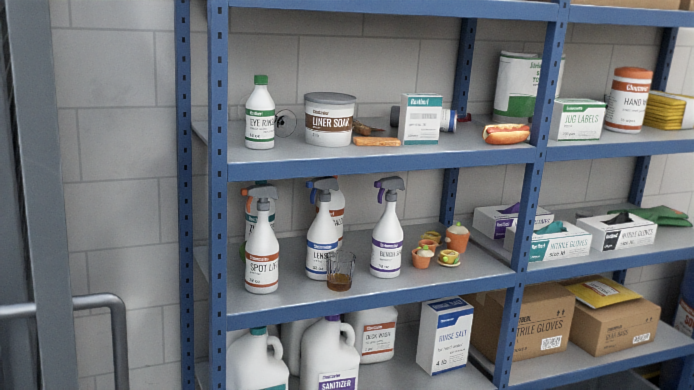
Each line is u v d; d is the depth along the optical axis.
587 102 1.898
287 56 1.897
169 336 2.024
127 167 1.810
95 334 1.924
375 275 1.826
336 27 1.930
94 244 1.840
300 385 1.920
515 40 2.203
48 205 0.621
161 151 1.835
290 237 2.068
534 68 2.024
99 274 1.873
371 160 1.599
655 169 2.681
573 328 2.334
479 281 1.869
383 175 2.157
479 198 2.353
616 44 2.388
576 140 1.906
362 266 1.892
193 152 1.873
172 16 1.735
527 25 2.203
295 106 1.956
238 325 1.592
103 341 1.941
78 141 1.737
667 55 2.447
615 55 2.402
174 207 1.901
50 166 0.610
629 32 2.395
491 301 2.161
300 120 1.938
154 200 1.870
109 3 1.663
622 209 2.430
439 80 2.131
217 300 1.548
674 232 2.344
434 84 2.128
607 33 2.355
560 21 1.700
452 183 2.226
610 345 2.276
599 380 2.775
